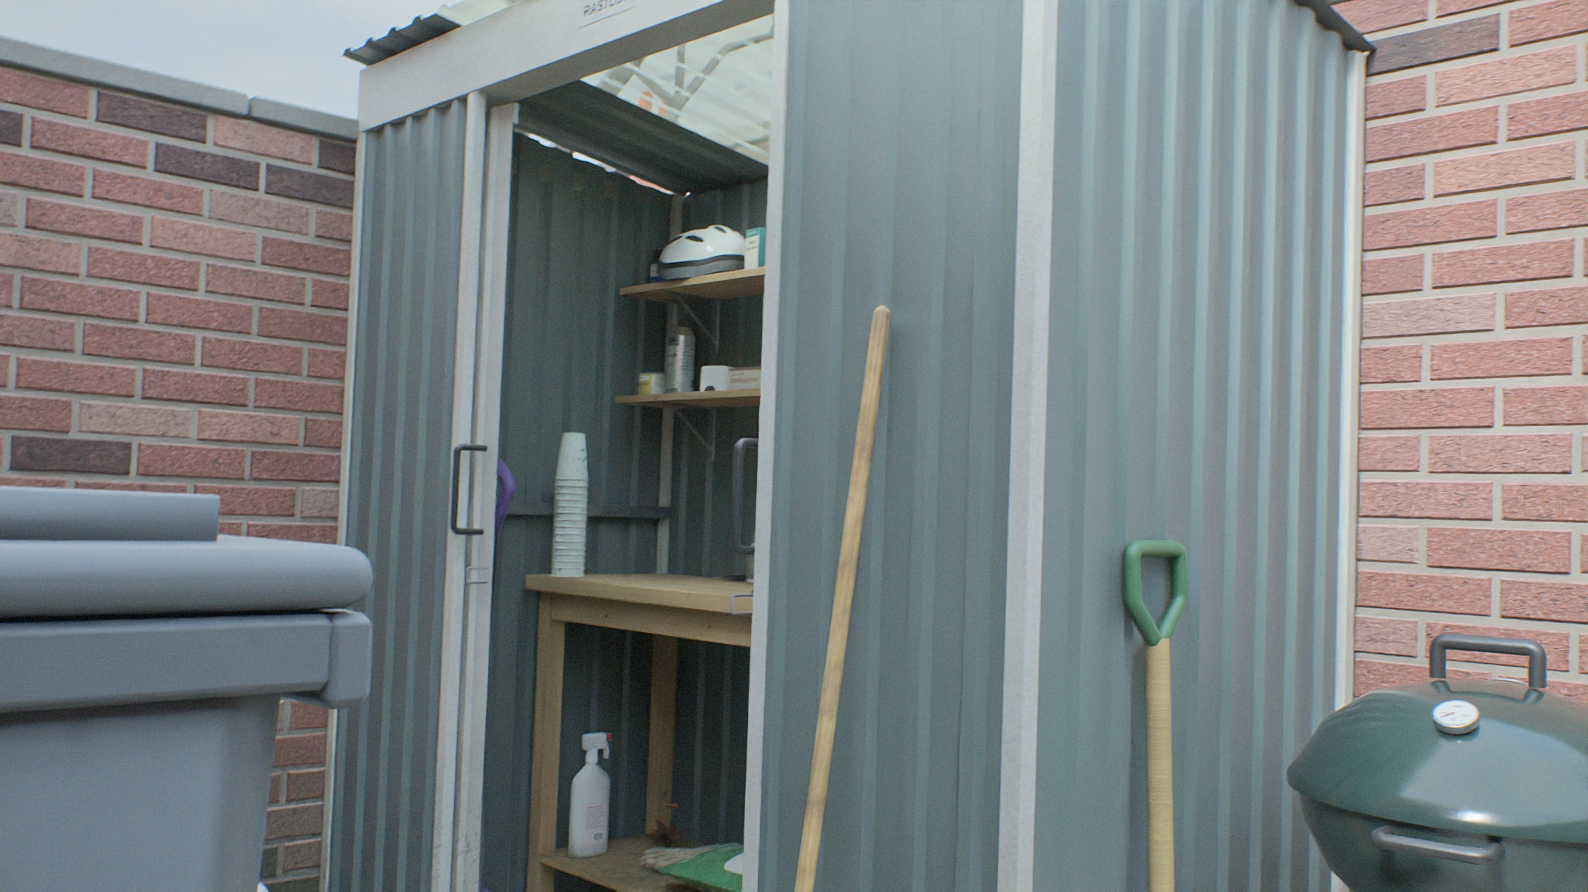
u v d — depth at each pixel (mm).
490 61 2661
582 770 3228
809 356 2013
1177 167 1950
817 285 2010
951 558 1803
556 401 3387
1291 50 2213
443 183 2798
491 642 3271
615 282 3512
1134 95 1881
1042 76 1725
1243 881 2092
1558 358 2133
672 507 3603
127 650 585
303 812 2960
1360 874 1759
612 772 3511
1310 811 1832
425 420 2793
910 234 1886
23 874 572
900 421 1880
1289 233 2205
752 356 3413
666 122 3157
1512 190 2200
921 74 1887
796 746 1988
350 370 3009
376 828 2824
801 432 2016
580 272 3444
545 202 3382
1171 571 1920
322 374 2996
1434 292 2278
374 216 3003
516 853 3315
